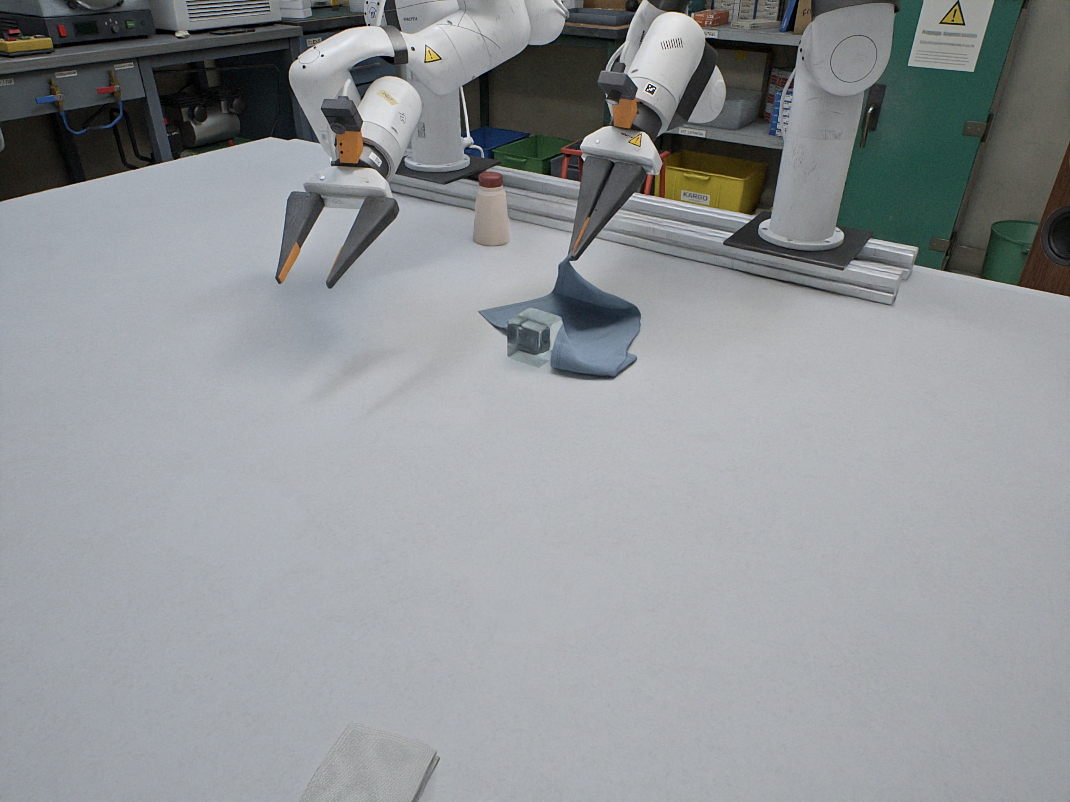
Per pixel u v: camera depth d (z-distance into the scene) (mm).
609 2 3424
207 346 953
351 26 3191
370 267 1177
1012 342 998
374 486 723
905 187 2745
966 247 3125
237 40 2605
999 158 2937
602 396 867
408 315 1036
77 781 473
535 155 3845
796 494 723
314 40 3027
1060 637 582
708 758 493
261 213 1382
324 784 459
